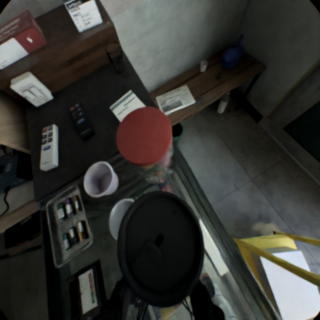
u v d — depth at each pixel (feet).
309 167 3.723
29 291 3.799
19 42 1.501
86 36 1.568
